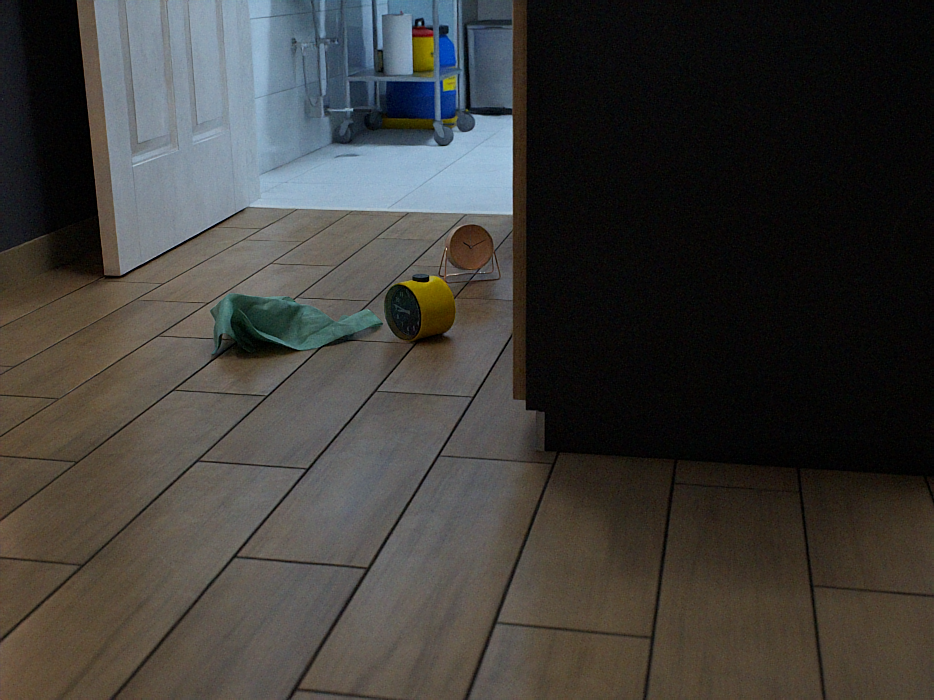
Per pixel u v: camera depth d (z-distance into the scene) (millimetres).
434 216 3434
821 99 1549
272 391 2033
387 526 1534
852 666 1217
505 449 1774
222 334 2349
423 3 5522
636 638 1273
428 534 1511
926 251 1576
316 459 1750
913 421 1644
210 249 3064
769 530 1511
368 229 3274
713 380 1684
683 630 1287
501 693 1179
